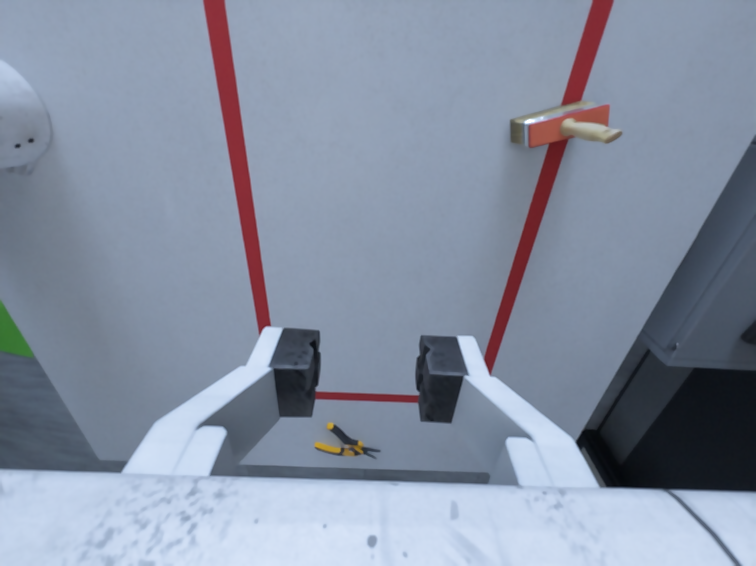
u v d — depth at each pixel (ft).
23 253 2.016
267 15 1.446
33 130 1.602
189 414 0.212
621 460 5.814
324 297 2.188
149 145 1.710
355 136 1.694
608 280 2.133
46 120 1.634
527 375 2.560
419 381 0.314
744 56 1.529
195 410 0.215
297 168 1.772
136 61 1.528
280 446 2.998
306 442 2.970
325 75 1.559
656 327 2.578
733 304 2.196
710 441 4.373
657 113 1.647
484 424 0.252
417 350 2.426
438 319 2.284
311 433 2.906
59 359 2.453
